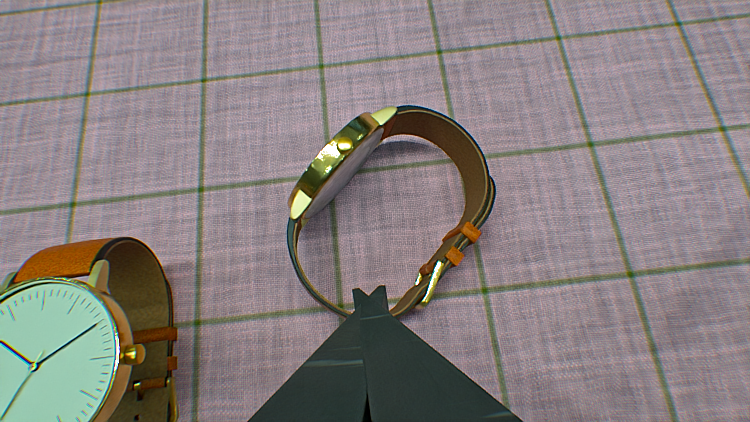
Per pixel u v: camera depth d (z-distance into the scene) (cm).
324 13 19.5
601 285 15.0
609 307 14.8
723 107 17.0
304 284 12.9
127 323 10.8
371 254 15.8
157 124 18.0
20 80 19.1
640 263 15.2
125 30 19.7
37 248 16.5
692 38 18.1
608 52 18.1
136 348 10.3
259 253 16.0
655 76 17.6
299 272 12.9
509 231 15.8
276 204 16.6
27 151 17.9
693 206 15.8
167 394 14.2
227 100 18.2
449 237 14.9
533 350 14.4
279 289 15.5
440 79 18.1
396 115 14.4
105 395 9.8
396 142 17.2
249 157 17.3
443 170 16.7
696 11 18.5
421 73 18.2
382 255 15.7
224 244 16.2
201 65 18.9
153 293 15.0
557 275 15.2
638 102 17.2
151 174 17.3
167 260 16.1
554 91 17.6
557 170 16.5
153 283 14.9
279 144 17.4
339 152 12.8
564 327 14.6
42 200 17.1
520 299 15.0
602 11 18.8
